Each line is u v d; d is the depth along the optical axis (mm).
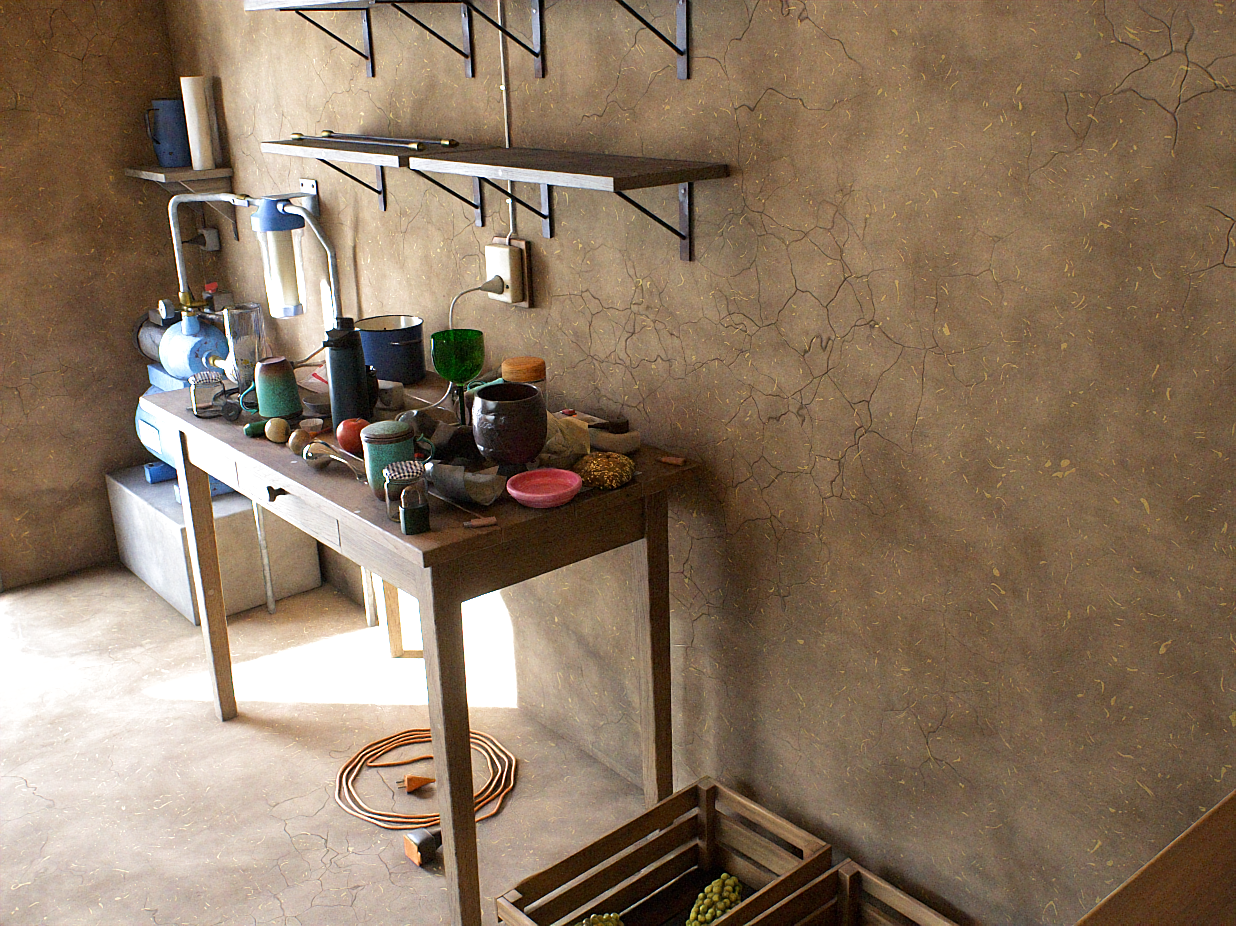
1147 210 1472
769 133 1904
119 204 3639
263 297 3541
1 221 3446
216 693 2911
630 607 2493
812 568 2060
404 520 1889
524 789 2627
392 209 2856
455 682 1996
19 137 3425
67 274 3592
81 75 3490
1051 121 1540
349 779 2683
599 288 2326
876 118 1743
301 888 2340
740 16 1894
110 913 2288
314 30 2943
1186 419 1496
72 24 3443
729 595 2244
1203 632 1545
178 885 2359
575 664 2705
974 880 1943
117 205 3636
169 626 3423
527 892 2040
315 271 3241
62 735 2891
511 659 2920
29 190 3474
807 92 1827
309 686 3078
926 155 1694
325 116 3002
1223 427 1463
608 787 2625
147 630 3403
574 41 2213
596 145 2233
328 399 2592
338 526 2169
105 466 3798
